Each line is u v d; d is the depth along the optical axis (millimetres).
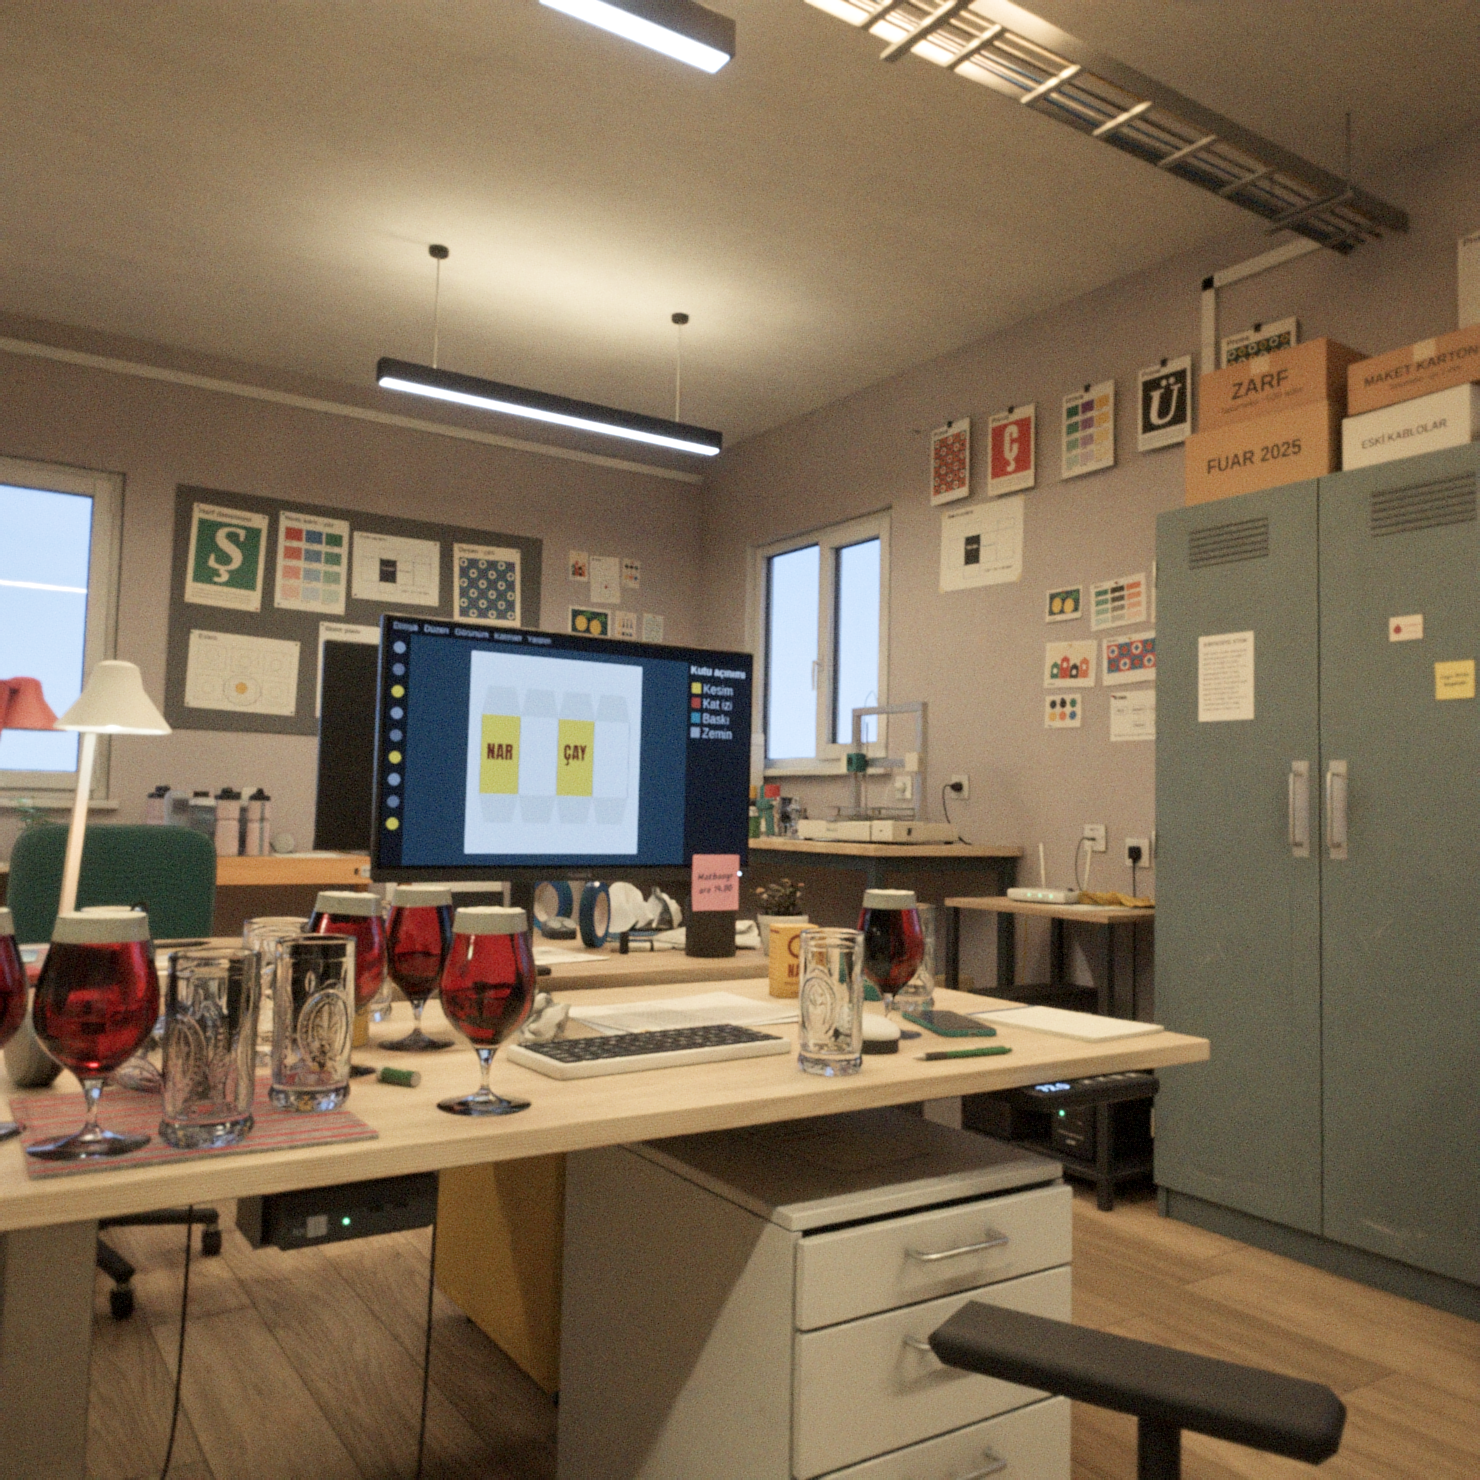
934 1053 1377
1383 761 2680
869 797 4780
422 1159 996
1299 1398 706
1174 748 3130
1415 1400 2145
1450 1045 2531
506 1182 2158
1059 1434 1423
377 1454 1885
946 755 4433
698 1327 1386
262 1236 992
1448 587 2585
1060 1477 1421
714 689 1734
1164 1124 3094
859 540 4979
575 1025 1546
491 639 1555
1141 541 3766
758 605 5576
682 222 3591
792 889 2183
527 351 4636
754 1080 1253
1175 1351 765
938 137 3109
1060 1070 1402
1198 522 3107
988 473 4280
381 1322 2367
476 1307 2238
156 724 1344
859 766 4216
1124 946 3737
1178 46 2722
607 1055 1276
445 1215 2388
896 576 4717
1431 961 2571
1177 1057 1515
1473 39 2673
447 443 5258
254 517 4801
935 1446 1321
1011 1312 819
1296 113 2967
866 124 3059
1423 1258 2554
